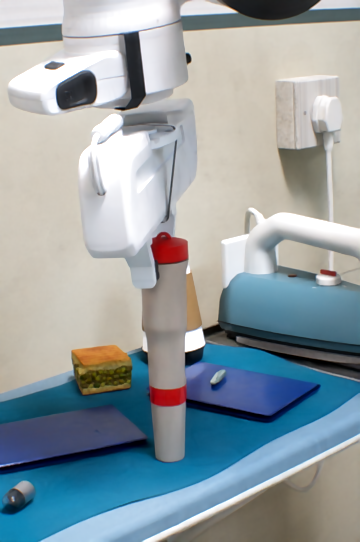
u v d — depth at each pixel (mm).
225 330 1226
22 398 1044
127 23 756
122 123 776
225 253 1215
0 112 1069
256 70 1322
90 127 1153
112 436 925
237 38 1291
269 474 888
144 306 857
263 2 705
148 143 792
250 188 1343
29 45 1082
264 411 965
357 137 1483
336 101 1344
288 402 985
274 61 1342
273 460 892
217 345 1180
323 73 1413
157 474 865
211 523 1271
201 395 1008
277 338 1176
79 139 1145
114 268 1205
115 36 758
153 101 791
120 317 1222
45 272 1138
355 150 1484
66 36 781
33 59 1088
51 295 1148
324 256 1467
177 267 842
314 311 1148
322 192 1445
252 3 707
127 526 785
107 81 763
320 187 1440
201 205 1287
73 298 1170
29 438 927
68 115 1130
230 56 1286
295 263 1425
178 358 863
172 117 847
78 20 766
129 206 745
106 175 741
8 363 1120
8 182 1089
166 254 837
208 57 1261
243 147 1324
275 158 1369
